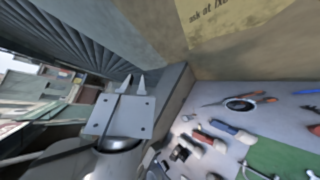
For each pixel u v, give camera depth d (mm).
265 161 212
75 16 231
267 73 240
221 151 246
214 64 270
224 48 194
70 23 272
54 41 676
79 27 280
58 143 79
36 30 547
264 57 187
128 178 70
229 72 293
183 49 240
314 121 186
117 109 96
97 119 91
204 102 378
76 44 601
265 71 233
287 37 136
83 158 61
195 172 310
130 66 777
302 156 181
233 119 286
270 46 158
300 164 180
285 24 120
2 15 470
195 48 222
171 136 440
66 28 411
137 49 317
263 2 105
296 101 211
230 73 298
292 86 223
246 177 221
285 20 116
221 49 200
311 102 196
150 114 95
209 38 178
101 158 65
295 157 187
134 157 77
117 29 235
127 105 98
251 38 154
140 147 88
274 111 230
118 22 208
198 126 349
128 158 72
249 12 118
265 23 126
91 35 311
